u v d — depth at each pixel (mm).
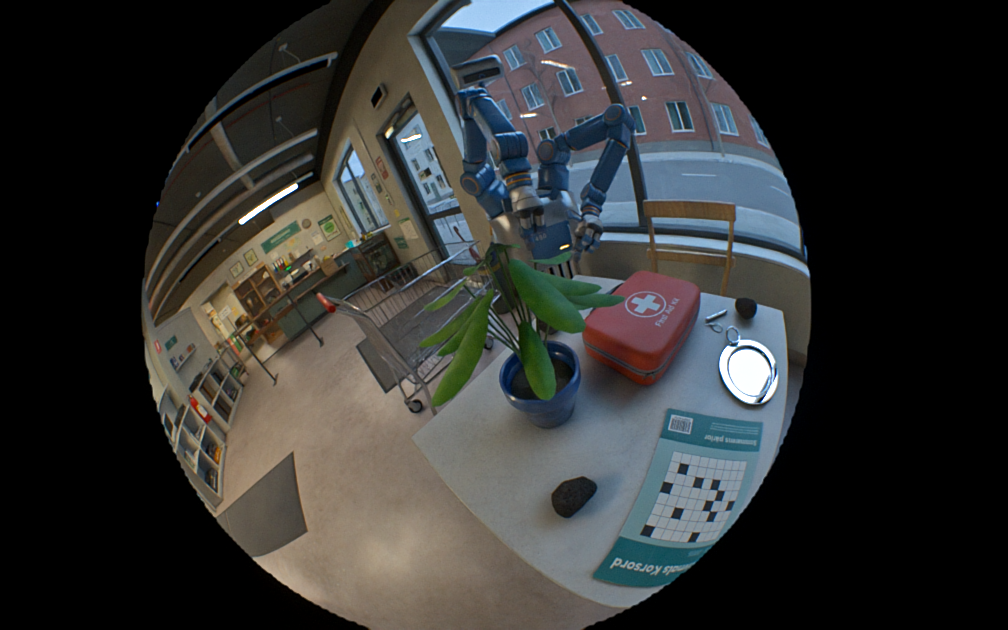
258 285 4897
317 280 4375
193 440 1107
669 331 333
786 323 485
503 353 594
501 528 264
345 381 2179
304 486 1181
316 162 4868
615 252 1263
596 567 162
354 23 1081
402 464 1203
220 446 1725
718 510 116
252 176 3143
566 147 785
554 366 396
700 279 918
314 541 782
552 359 412
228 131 1375
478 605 447
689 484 187
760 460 110
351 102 2164
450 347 274
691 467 205
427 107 1535
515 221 885
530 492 300
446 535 787
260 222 6261
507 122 468
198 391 1812
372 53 1387
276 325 5435
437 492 998
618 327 399
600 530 208
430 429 476
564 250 940
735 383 250
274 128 2286
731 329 330
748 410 198
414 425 1436
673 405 302
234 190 2981
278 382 2833
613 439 314
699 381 303
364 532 851
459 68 652
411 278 3713
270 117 1796
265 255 4964
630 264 1227
